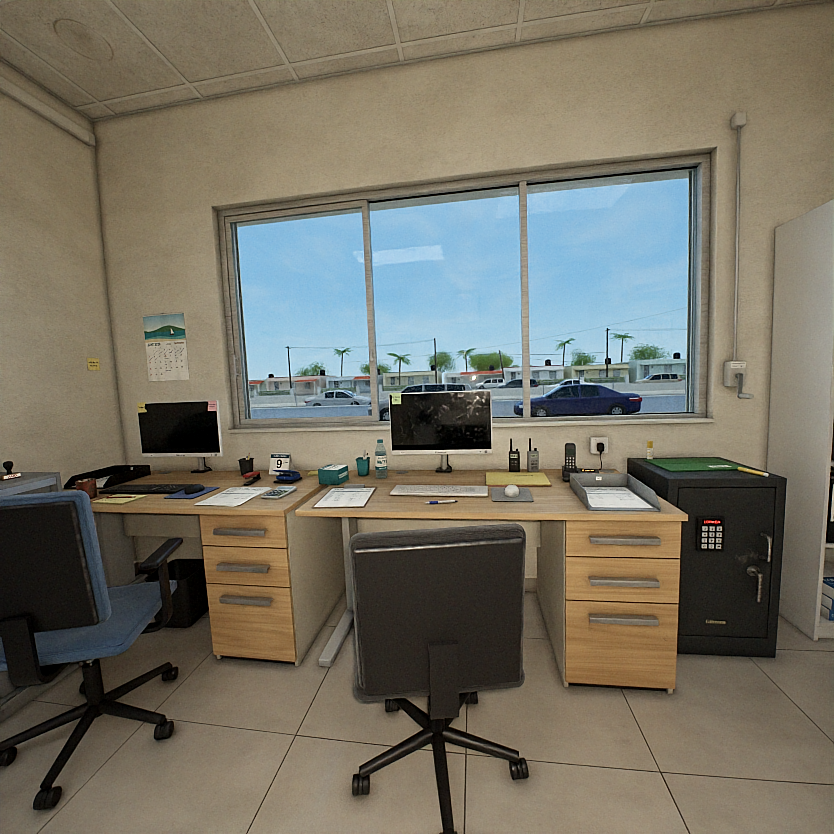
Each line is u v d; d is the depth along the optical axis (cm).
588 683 146.4
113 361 246.1
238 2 165.2
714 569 159.2
